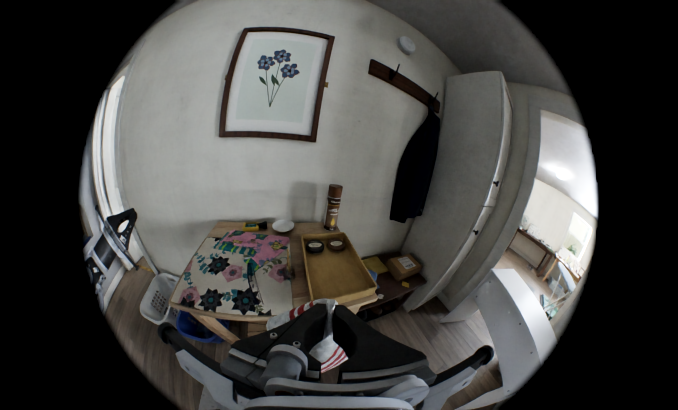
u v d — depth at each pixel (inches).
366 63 18.38
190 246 21.37
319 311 3.47
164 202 15.55
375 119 24.11
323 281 15.24
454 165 26.65
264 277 14.02
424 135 27.13
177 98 9.70
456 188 26.54
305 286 14.33
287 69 15.48
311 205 27.72
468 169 23.15
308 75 16.99
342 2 9.26
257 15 7.30
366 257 40.95
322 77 17.45
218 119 15.43
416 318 34.39
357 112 22.57
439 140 29.99
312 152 23.42
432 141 25.06
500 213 24.60
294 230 24.66
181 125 12.52
